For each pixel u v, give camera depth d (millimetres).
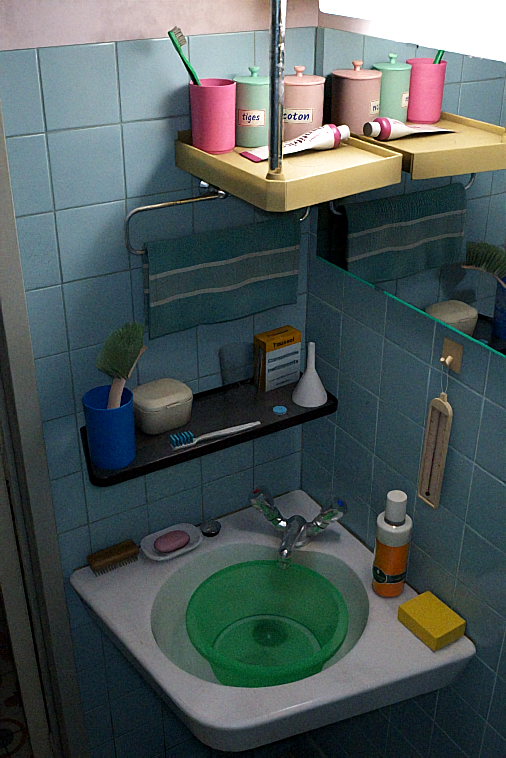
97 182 1239
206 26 1234
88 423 1264
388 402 1406
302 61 1333
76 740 1673
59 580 1484
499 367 1167
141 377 1420
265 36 1282
